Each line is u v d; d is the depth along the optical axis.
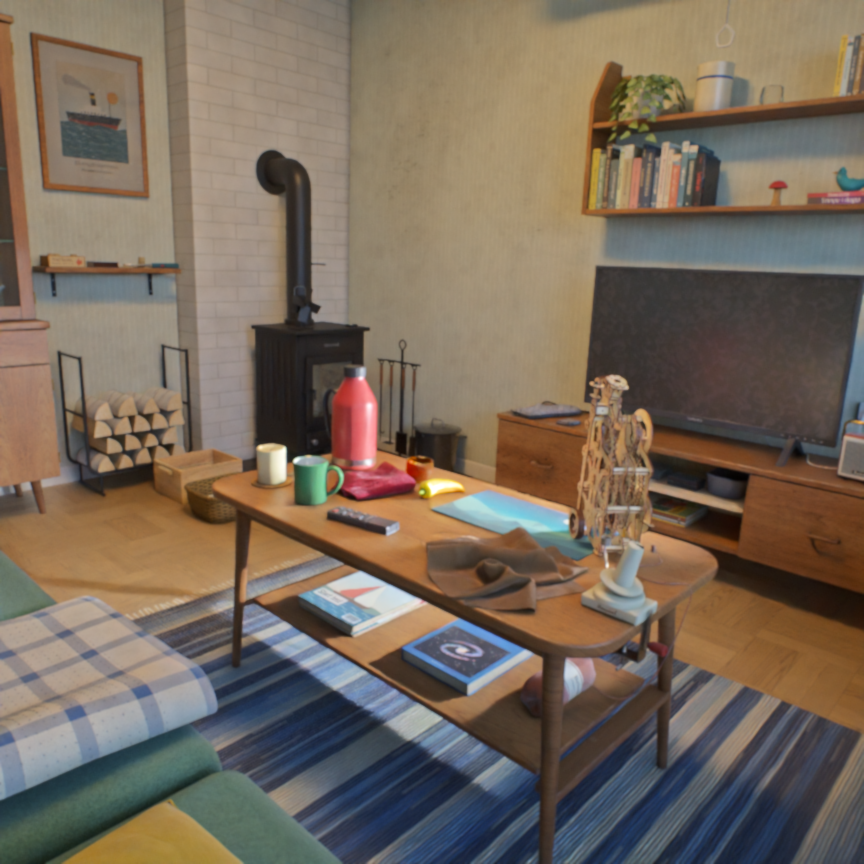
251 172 3.448
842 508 2.091
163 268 3.288
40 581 2.294
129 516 2.886
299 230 3.410
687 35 2.554
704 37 2.515
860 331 2.321
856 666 1.960
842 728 1.683
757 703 1.771
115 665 1.024
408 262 3.678
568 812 1.395
